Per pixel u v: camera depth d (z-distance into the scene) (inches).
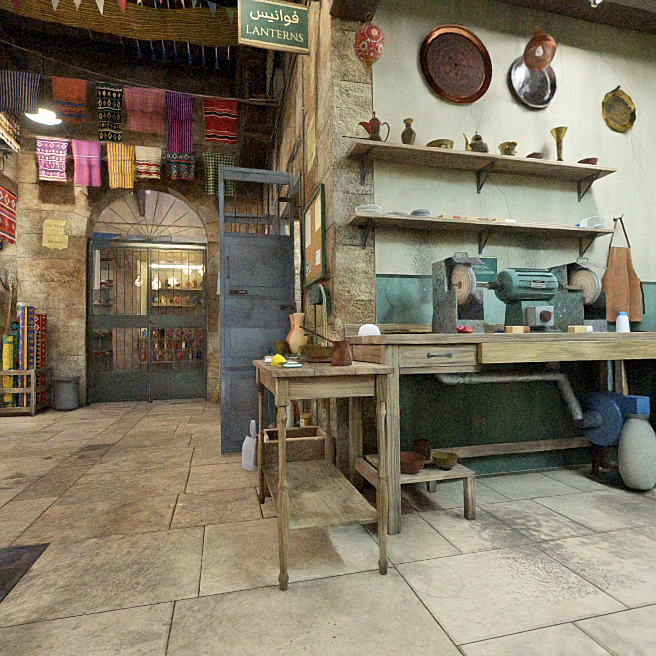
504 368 103.39
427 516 78.23
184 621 49.55
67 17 170.76
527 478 98.83
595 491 89.88
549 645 44.93
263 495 84.95
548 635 46.44
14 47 196.71
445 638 46.19
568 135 110.24
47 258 220.03
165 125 236.10
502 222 96.65
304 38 102.40
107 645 45.77
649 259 115.66
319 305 108.11
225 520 77.59
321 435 97.87
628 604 51.68
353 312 94.38
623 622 48.43
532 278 84.10
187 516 79.60
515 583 56.42
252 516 79.21
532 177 107.09
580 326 81.93
